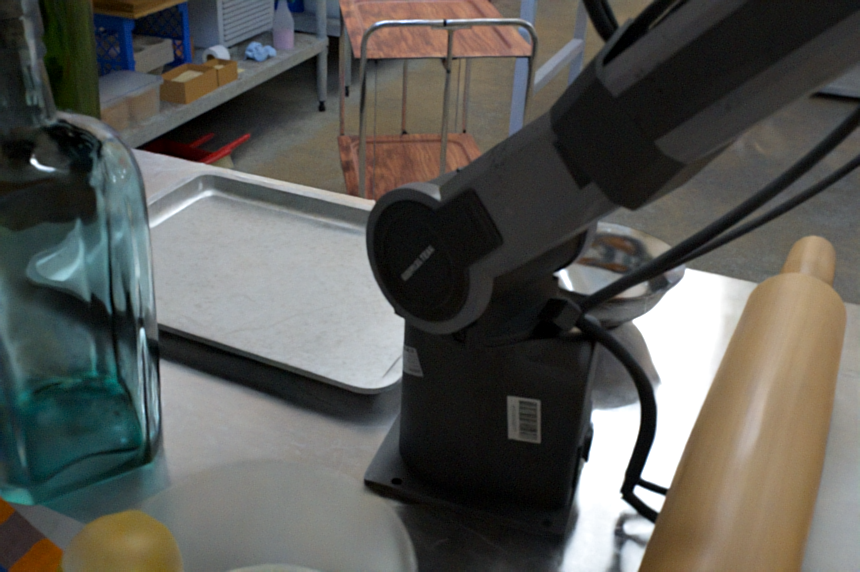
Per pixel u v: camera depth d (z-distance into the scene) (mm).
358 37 2135
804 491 360
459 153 2664
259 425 464
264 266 607
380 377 498
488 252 330
